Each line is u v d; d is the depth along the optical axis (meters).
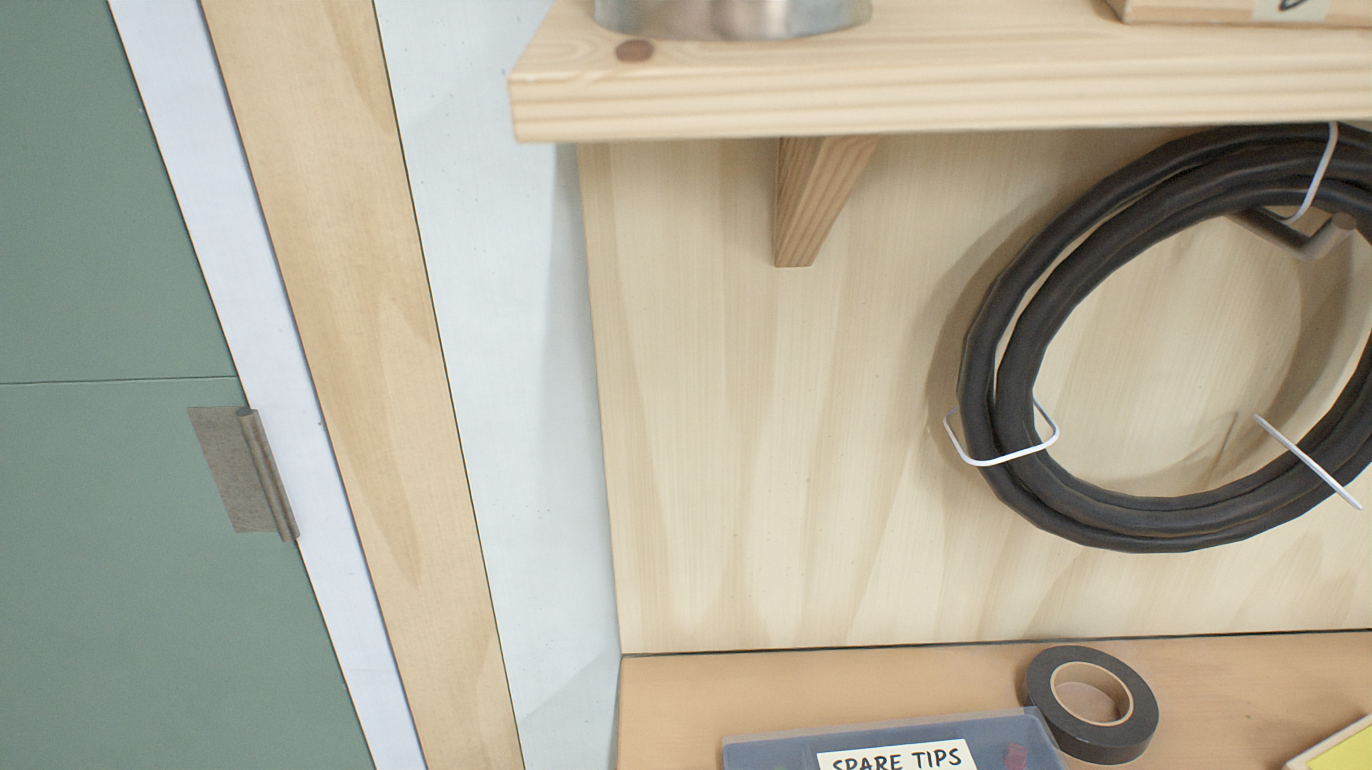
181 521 0.570
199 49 0.410
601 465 0.552
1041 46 0.257
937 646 0.620
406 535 0.580
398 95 0.426
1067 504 0.461
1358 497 0.557
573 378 0.517
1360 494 0.555
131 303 0.484
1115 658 0.584
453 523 0.575
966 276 0.465
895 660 0.610
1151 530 0.475
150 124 0.434
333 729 0.688
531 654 0.646
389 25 0.409
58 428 0.528
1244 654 0.608
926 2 0.329
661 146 0.423
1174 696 0.580
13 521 0.566
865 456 0.529
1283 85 0.247
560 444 0.543
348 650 0.634
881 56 0.250
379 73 0.421
